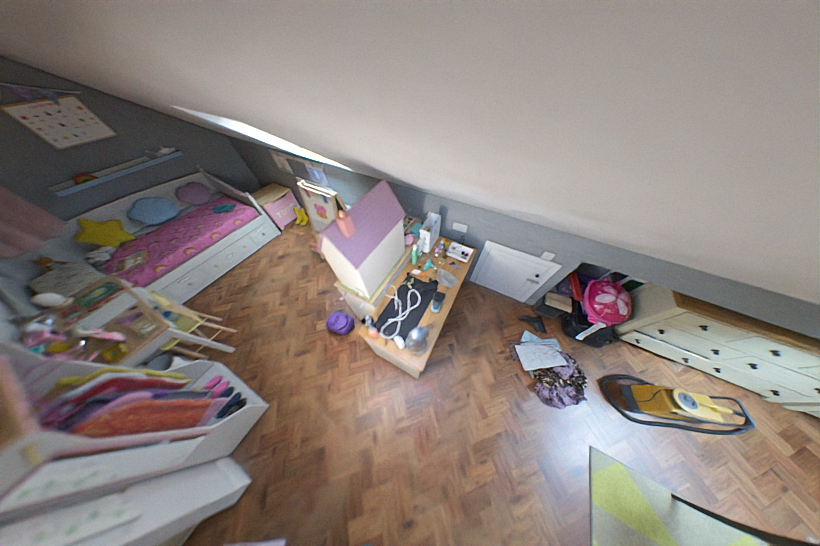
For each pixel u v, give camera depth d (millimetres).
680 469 1438
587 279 2338
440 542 1247
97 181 1970
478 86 209
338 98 351
